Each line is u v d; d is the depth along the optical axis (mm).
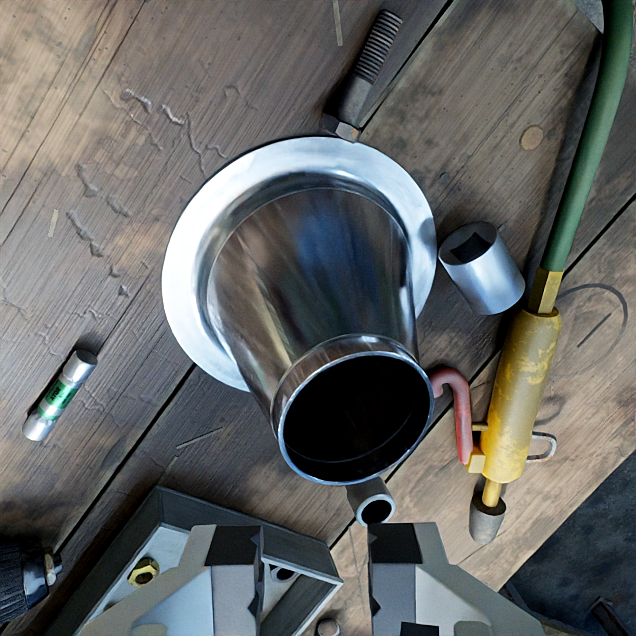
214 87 318
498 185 387
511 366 427
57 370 365
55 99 303
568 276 433
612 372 487
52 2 286
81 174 320
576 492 541
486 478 486
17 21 286
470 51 345
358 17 321
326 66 328
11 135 305
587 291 444
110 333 363
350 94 324
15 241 327
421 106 351
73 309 351
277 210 332
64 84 301
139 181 329
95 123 311
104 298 353
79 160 317
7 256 329
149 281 355
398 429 331
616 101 356
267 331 308
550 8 346
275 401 298
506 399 438
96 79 303
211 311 351
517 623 112
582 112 380
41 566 390
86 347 363
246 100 325
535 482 522
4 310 342
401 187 367
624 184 411
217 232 347
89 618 409
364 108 343
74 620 424
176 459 416
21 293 340
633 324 469
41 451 387
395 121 351
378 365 379
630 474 2057
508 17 342
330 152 346
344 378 386
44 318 349
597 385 489
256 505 454
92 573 434
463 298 419
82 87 303
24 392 366
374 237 335
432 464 482
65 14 289
